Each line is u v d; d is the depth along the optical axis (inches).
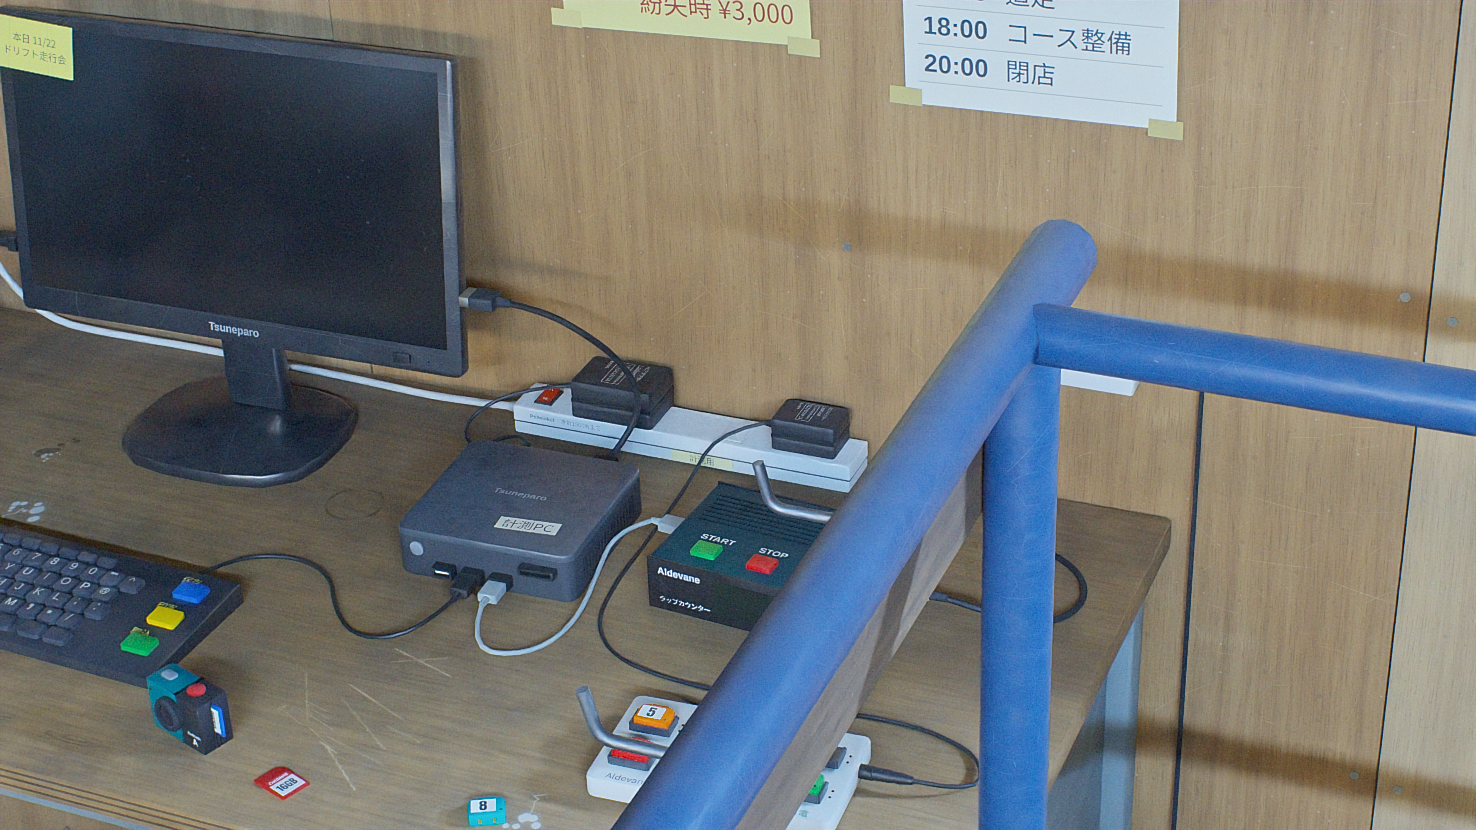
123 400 90.87
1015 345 43.47
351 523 83.35
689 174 82.94
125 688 75.90
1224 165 75.61
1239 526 81.24
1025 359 43.62
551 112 83.85
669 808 32.86
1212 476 80.76
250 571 81.11
